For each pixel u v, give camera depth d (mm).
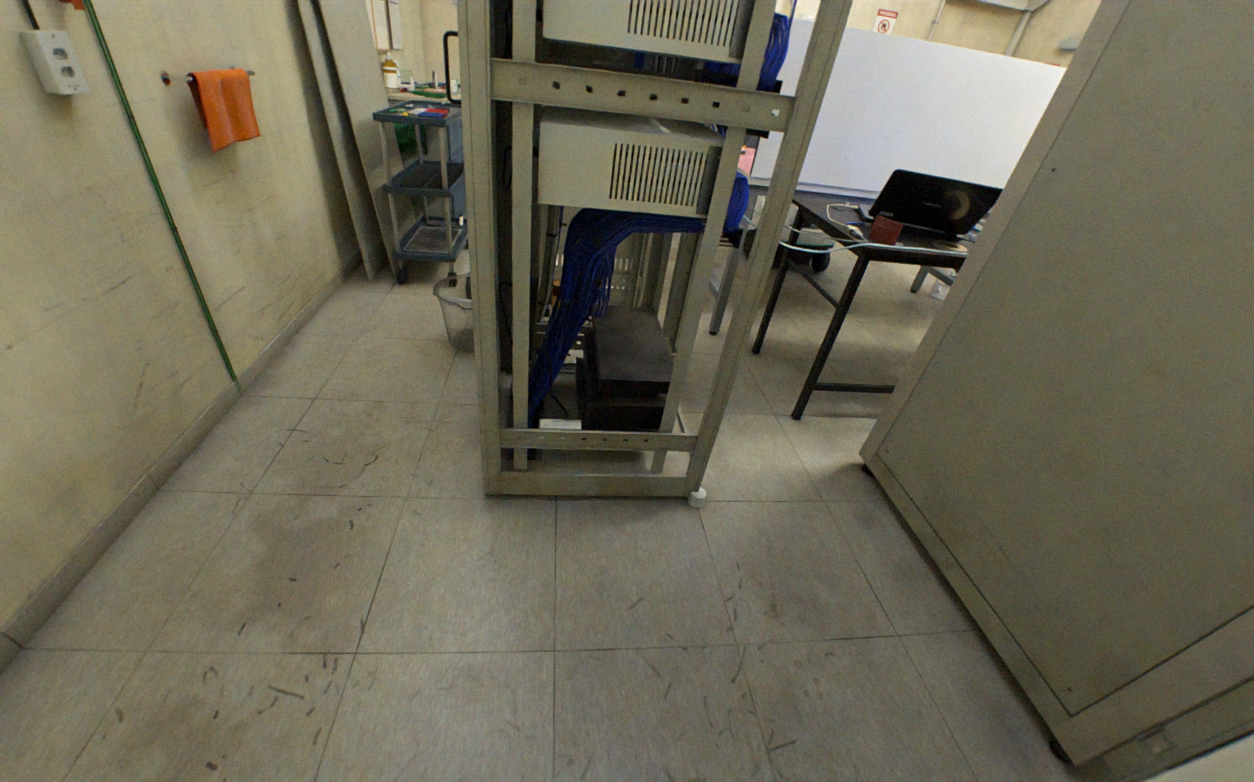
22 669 904
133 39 1146
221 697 919
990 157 1982
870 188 2030
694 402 1937
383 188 2239
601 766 903
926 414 1400
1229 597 723
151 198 1241
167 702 898
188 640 997
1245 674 696
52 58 923
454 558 1244
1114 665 878
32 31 884
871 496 1596
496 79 815
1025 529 1079
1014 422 1122
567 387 1762
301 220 2034
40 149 945
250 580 1126
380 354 1977
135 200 1191
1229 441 737
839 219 1711
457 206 3116
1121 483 890
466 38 767
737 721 993
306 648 1017
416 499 1388
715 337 2418
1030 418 1083
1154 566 828
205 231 1456
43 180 956
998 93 1835
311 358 1901
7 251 894
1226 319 747
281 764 844
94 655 945
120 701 887
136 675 928
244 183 1633
